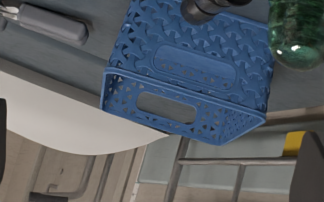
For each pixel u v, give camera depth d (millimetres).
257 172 1350
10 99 1355
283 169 1264
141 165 1963
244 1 581
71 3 866
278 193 1262
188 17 683
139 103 1382
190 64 959
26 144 3835
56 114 1393
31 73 1376
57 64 1251
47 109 1384
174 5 727
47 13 908
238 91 701
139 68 968
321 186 128
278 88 965
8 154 3922
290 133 1188
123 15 851
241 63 713
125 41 709
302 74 866
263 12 700
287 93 976
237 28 725
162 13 722
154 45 708
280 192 1250
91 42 1026
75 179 2708
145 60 702
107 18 884
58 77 1370
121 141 1472
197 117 958
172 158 1779
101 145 1488
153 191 1870
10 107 1367
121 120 1442
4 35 1152
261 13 704
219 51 714
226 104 694
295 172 148
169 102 1284
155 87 964
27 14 909
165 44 710
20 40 1152
